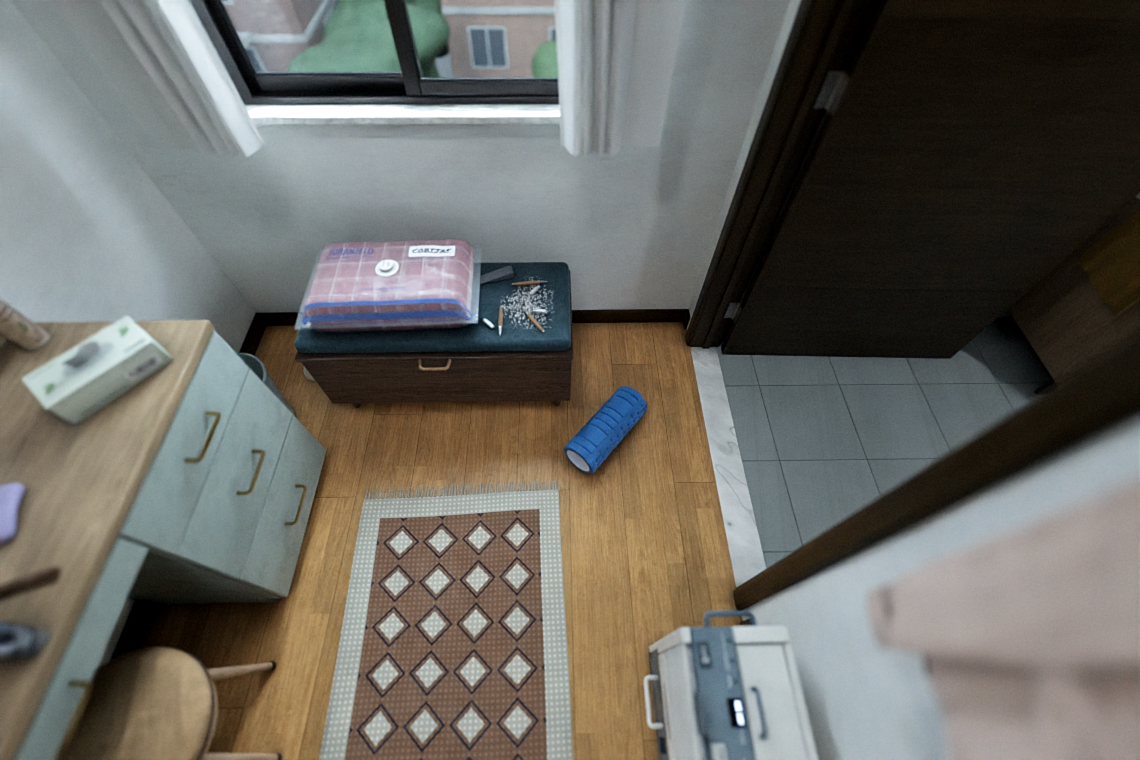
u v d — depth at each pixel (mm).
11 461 991
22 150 1210
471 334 1602
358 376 1720
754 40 1283
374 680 1471
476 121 1415
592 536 1708
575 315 2174
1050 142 1301
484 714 1428
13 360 1123
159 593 1433
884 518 858
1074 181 1396
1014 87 1188
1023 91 1195
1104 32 1088
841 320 1919
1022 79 1172
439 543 1689
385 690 1458
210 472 1194
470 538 1699
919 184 1413
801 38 1152
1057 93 1198
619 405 1829
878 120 1261
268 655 1507
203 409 1173
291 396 2004
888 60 1143
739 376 2070
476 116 1405
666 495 1789
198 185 1614
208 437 1143
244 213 1709
